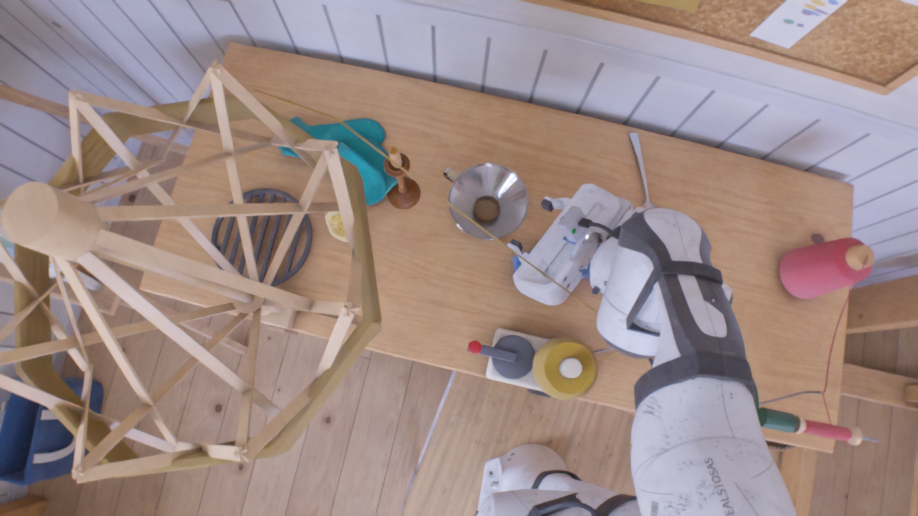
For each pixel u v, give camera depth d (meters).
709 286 0.477
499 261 0.904
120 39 1.116
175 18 0.985
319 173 0.511
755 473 0.341
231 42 0.991
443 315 0.883
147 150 1.770
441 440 0.983
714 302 0.459
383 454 1.569
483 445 0.982
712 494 0.333
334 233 0.902
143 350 1.624
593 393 0.858
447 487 0.965
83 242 0.350
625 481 0.970
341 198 0.517
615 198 0.770
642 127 0.994
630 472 0.973
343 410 1.595
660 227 0.547
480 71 0.943
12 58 1.188
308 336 1.642
